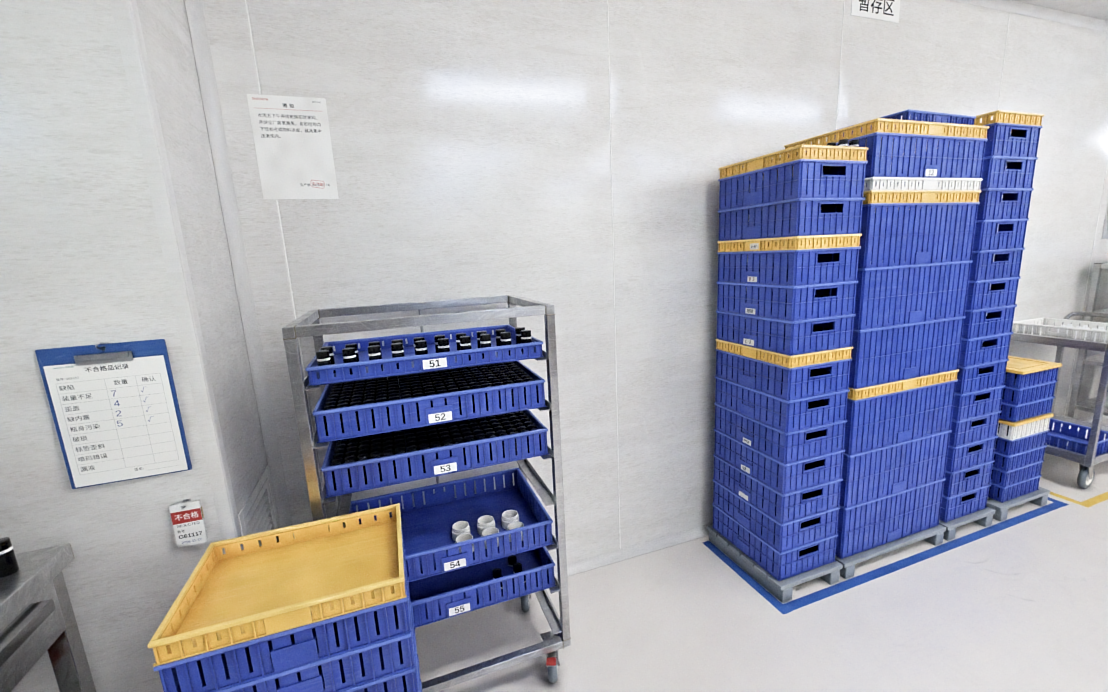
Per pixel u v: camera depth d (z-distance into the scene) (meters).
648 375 2.005
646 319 1.956
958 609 1.718
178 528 1.122
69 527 1.065
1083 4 2.417
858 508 1.891
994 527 2.185
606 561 2.070
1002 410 2.209
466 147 1.598
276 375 1.514
